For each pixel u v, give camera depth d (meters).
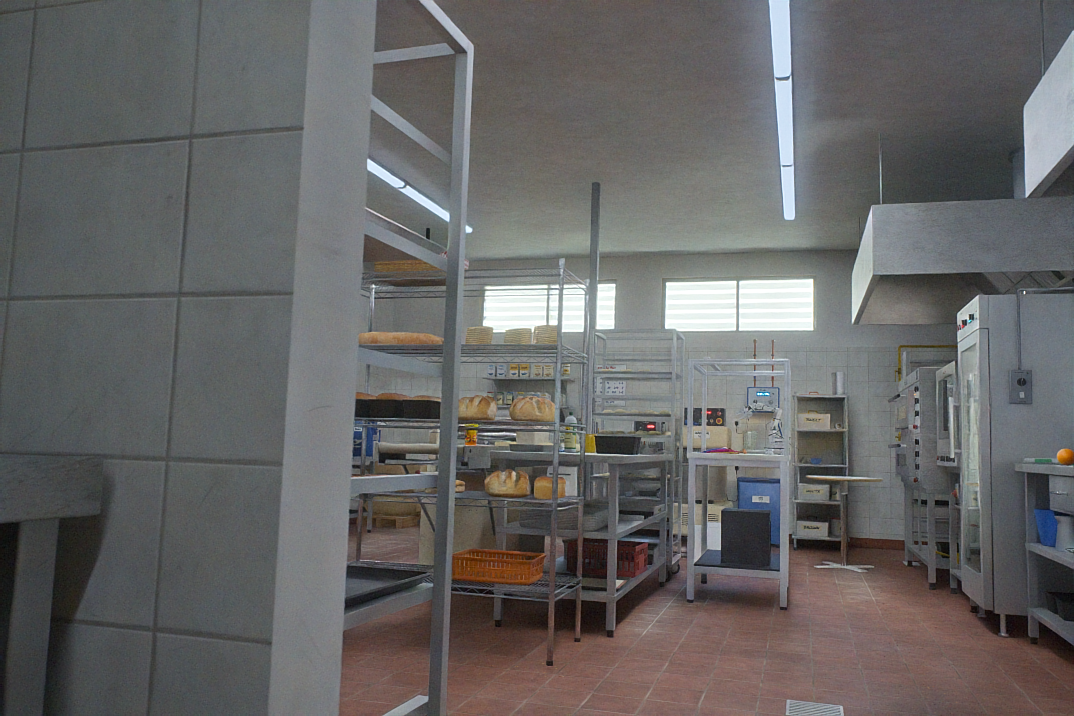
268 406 0.758
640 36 4.400
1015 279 6.327
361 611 1.297
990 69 4.651
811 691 3.365
